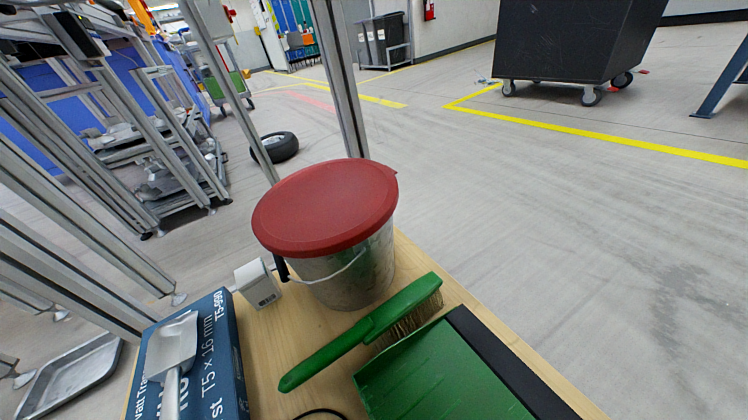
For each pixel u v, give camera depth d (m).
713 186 0.752
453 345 0.360
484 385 0.317
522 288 0.606
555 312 0.548
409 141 1.433
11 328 0.818
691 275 0.558
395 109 1.984
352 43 4.792
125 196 0.967
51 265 0.344
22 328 0.808
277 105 3.006
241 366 0.390
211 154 1.409
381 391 0.333
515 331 0.533
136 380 0.375
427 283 0.390
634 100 1.321
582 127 1.191
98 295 0.390
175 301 0.765
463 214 0.856
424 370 0.343
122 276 0.928
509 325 0.544
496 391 0.310
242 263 0.864
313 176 0.442
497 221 0.800
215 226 1.087
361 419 0.315
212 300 0.472
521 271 0.643
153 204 1.140
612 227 0.700
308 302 0.469
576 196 0.825
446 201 0.931
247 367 0.393
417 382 0.333
